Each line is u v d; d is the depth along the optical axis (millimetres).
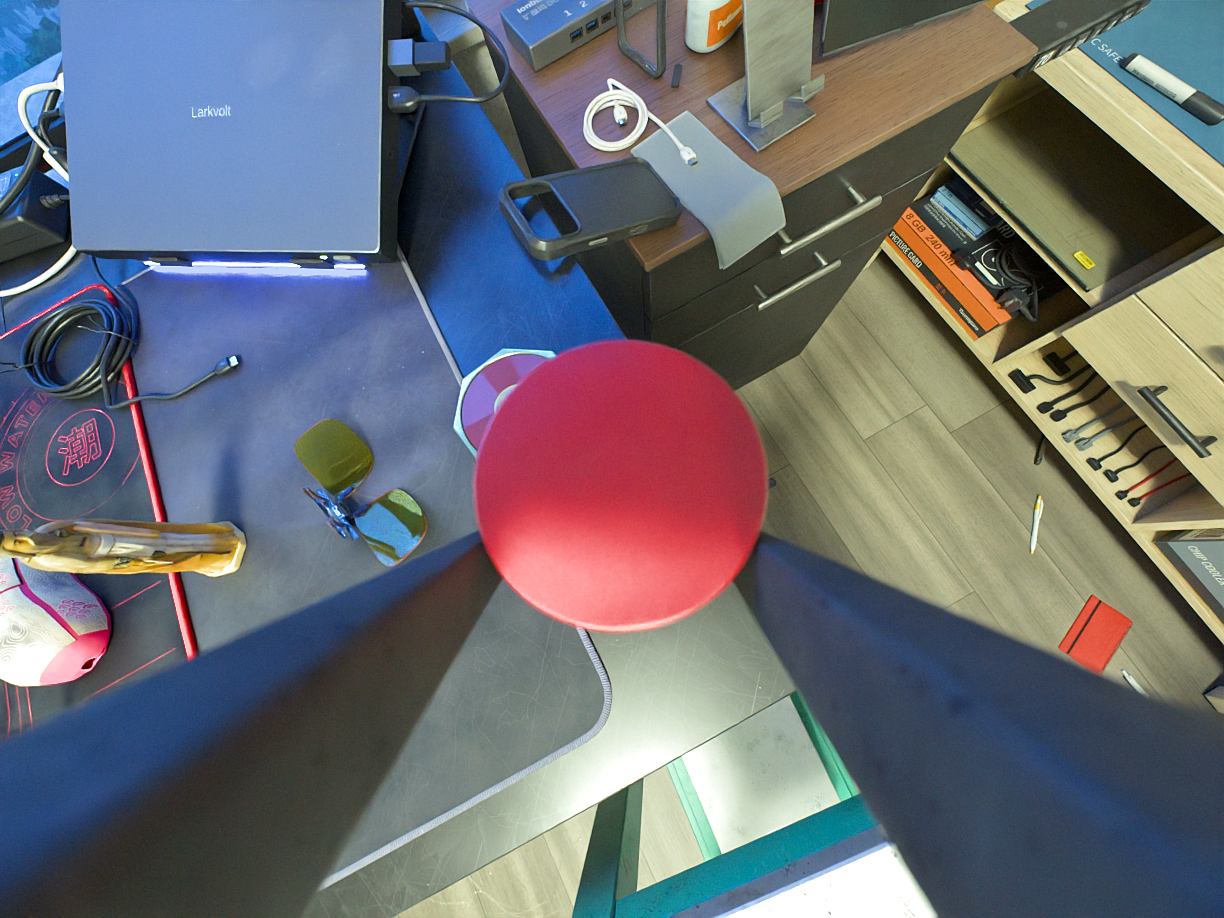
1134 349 618
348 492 299
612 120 407
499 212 348
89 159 337
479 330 325
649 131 399
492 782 251
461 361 321
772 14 317
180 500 318
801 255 523
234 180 320
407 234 354
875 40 394
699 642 258
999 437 962
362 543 294
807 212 440
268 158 314
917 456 973
